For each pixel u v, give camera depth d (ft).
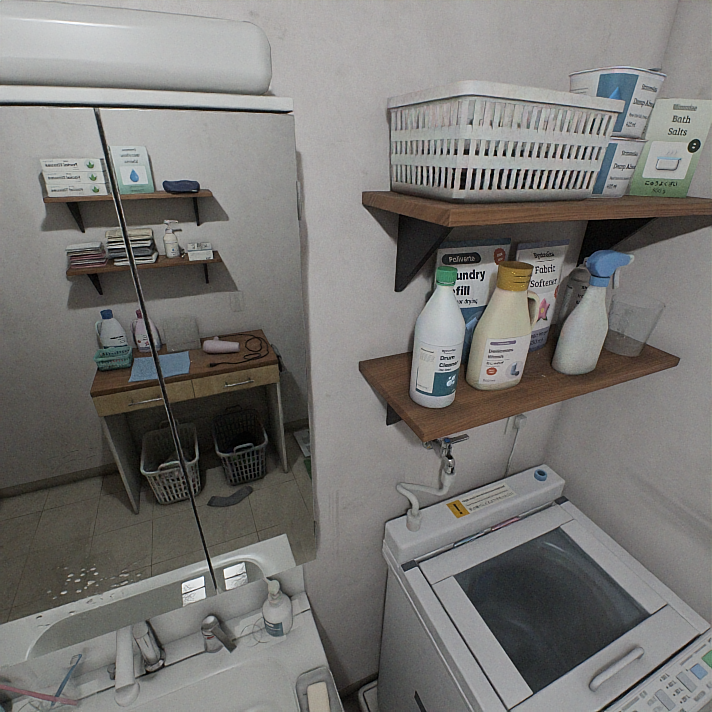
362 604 3.975
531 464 4.103
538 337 2.715
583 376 2.454
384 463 3.148
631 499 3.303
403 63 1.906
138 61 1.131
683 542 2.951
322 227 2.108
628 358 2.688
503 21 2.006
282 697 2.947
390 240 2.305
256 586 3.114
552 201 1.810
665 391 2.905
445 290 1.884
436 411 2.096
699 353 2.652
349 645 4.255
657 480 3.069
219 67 1.216
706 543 2.797
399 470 3.263
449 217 1.461
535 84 2.236
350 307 2.394
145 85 1.191
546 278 2.543
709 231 2.474
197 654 2.953
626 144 1.983
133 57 1.122
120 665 2.196
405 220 2.195
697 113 2.137
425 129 1.641
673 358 2.699
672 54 2.466
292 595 3.358
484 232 2.552
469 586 3.587
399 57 1.887
